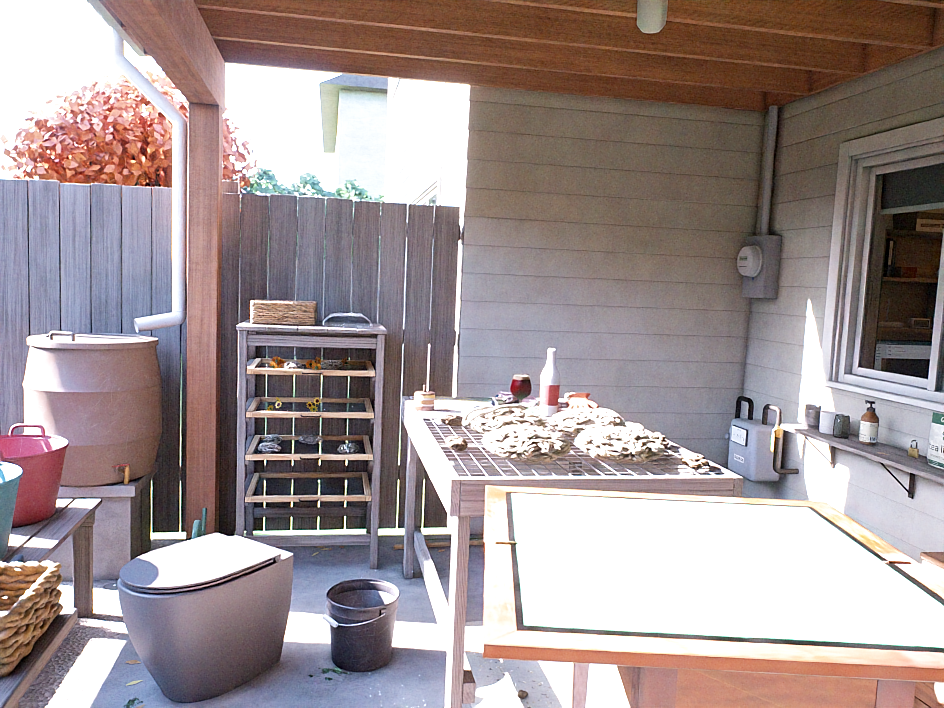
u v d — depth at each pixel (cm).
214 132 361.7
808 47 341.8
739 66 379.5
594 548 160.0
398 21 308.9
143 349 345.3
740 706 118.0
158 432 357.0
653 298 432.9
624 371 434.4
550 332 424.4
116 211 379.7
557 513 183.2
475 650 292.8
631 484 226.1
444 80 394.1
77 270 379.3
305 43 341.7
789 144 409.0
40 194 372.8
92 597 309.7
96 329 383.8
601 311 428.4
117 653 279.8
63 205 375.1
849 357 365.3
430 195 570.2
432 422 309.4
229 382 398.1
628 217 425.2
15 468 255.5
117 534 342.9
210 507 379.5
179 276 369.1
